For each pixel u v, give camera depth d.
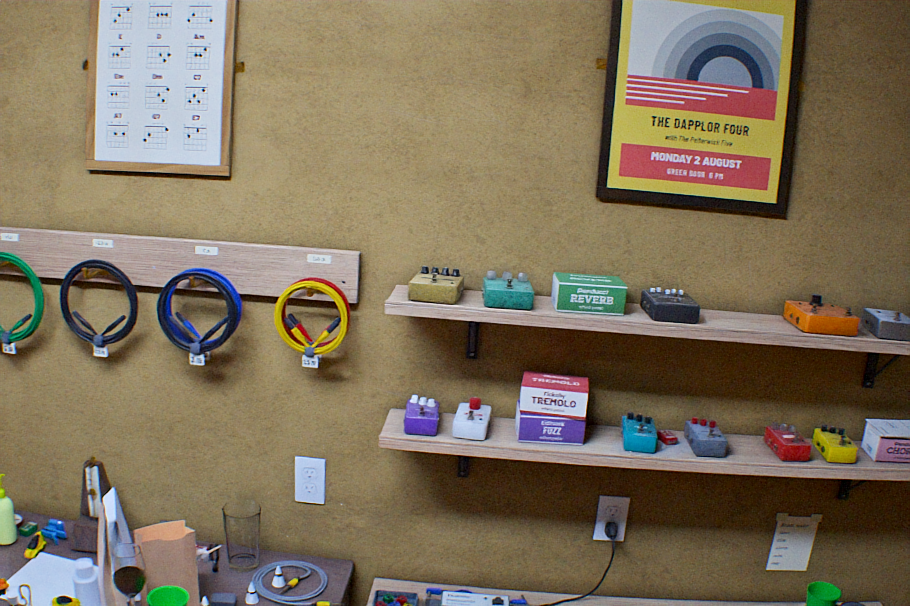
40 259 1.805
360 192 1.749
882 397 1.778
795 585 1.902
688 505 1.867
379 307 1.805
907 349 1.567
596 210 1.726
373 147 1.726
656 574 1.914
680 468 1.656
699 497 1.861
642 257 1.743
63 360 1.887
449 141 1.713
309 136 1.729
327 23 1.672
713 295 1.751
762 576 1.901
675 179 1.684
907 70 1.608
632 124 1.665
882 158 1.656
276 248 1.763
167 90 1.707
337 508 1.925
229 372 1.863
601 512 1.879
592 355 1.799
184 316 1.839
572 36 1.647
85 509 1.872
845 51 1.611
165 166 1.744
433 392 1.842
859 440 1.805
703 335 1.589
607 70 1.641
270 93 1.712
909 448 1.662
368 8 1.659
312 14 1.669
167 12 1.668
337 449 1.889
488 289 1.623
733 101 1.639
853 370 1.768
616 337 1.786
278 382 1.860
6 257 1.766
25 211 1.807
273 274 1.777
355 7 1.661
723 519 1.871
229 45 1.676
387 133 1.717
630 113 1.660
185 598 1.574
